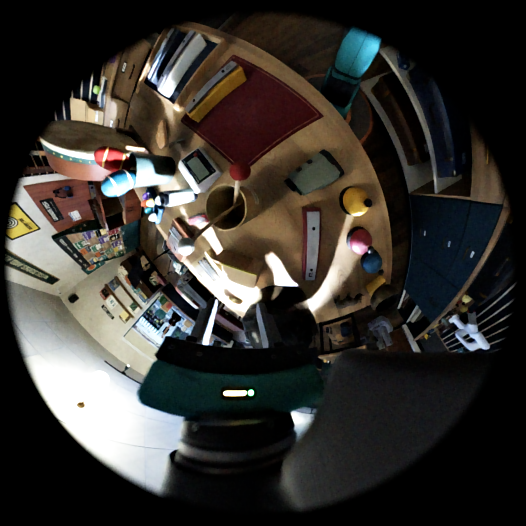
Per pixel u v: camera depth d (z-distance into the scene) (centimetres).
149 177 16.9
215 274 41.1
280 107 9.6
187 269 183.9
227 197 24.3
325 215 24.3
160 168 18.1
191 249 17.4
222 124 14.0
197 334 7.3
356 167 14.3
